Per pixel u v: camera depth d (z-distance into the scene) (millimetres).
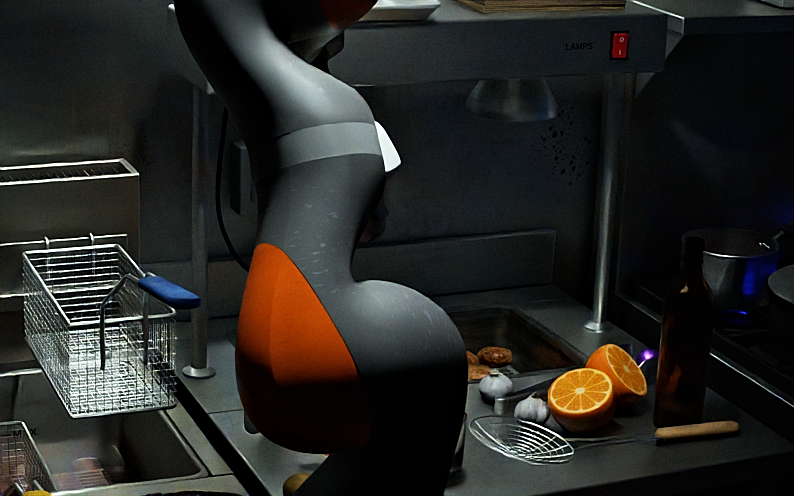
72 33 2677
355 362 1663
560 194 3089
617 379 2488
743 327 2924
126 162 2701
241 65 1759
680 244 3071
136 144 2767
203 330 2604
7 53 2647
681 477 2343
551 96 2684
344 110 1751
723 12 2835
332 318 1672
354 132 1747
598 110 3071
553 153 3060
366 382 1664
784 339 2639
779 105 3072
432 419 1721
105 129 2740
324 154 1728
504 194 3045
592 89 3055
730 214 3095
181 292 2019
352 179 1731
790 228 3000
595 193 3116
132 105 2746
